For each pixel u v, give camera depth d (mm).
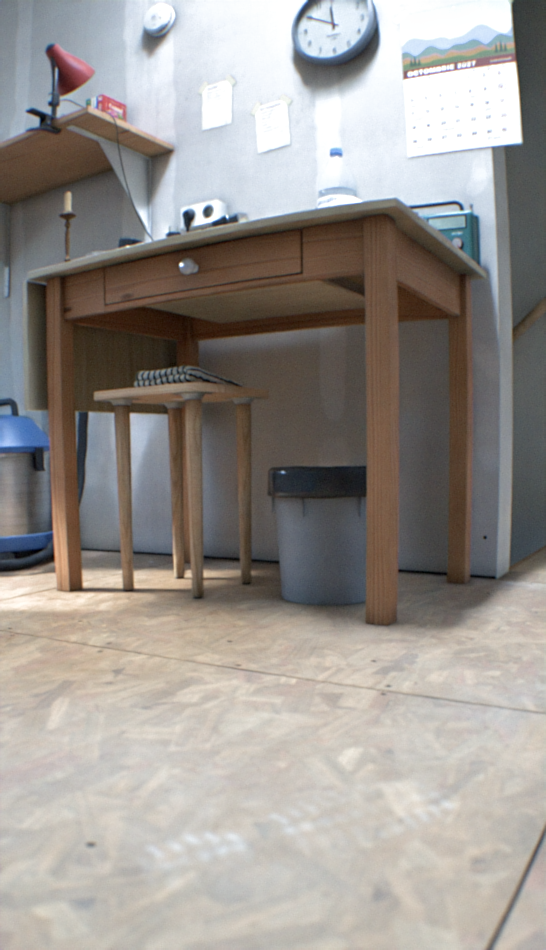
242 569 1784
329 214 1219
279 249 1322
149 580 1876
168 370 1540
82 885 531
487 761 743
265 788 698
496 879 527
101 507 2432
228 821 634
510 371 1824
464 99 1606
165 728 858
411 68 1651
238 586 1771
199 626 1367
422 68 1637
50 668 1105
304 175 1866
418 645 1208
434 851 573
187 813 649
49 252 2365
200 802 671
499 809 638
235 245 1366
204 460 2195
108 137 1913
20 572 2054
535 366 2674
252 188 1950
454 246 1436
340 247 1264
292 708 921
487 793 671
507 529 1895
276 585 1776
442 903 501
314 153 1838
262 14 1815
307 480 1467
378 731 837
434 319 1698
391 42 1660
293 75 1815
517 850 566
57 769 742
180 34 1958
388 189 1761
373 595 1347
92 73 1820
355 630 1318
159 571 2018
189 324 2016
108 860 568
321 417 1982
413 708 910
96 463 2411
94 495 2439
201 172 2020
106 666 1114
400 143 1716
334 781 710
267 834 610
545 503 2755
